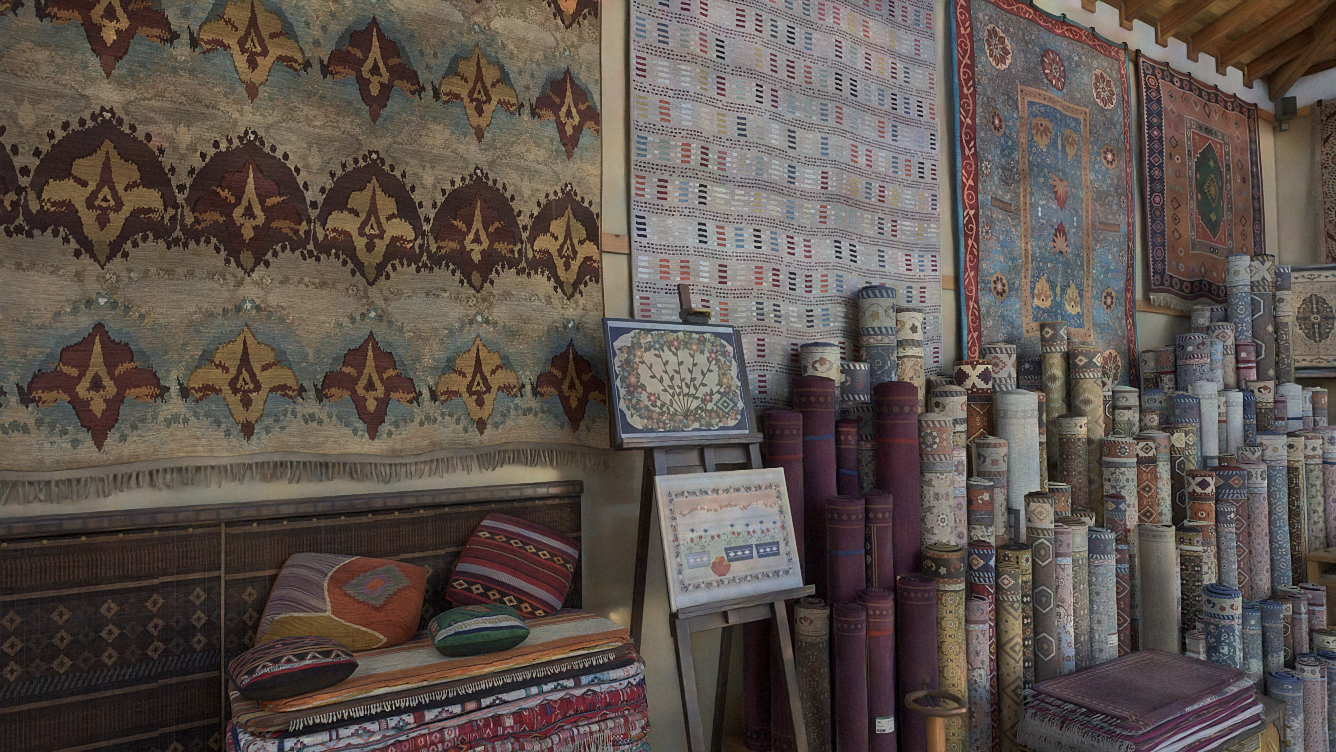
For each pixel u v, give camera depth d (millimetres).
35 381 1994
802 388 3021
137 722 2075
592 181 2871
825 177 3501
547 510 2728
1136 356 4924
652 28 3039
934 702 2752
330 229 2382
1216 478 3864
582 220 2849
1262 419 4466
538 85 2744
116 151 2091
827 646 2756
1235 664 3089
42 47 2010
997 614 3065
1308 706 3482
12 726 1938
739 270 3247
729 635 2861
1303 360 5772
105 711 2039
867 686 2644
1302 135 6126
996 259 4164
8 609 1941
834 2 3573
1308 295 5815
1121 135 4873
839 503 2787
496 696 2020
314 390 2337
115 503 2103
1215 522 3770
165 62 2152
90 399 2051
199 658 2155
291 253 2318
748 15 3281
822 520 2988
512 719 2027
